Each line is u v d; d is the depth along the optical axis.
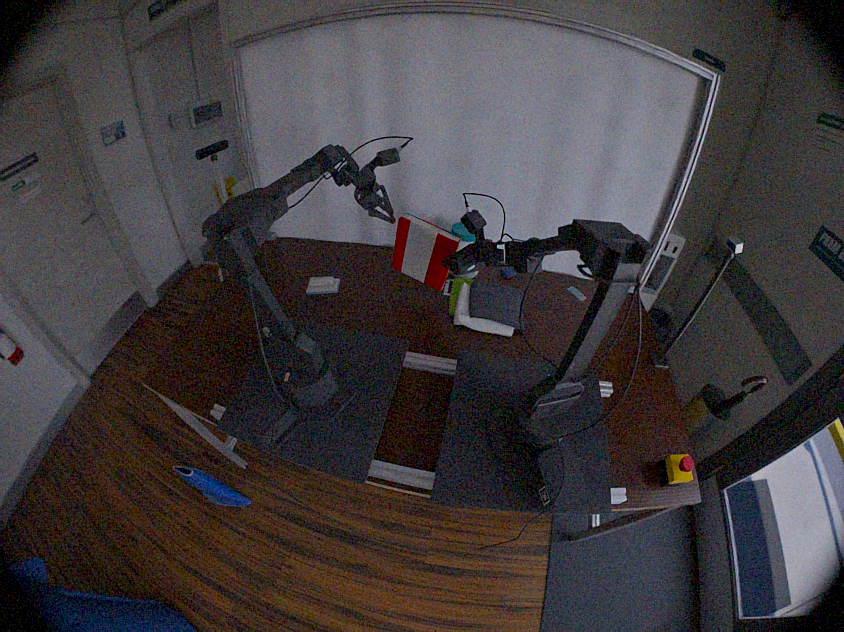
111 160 1.250
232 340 0.806
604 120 0.675
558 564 0.910
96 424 1.158
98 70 0.821
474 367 0.725
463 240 0.928
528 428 0.521
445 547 1.010
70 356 1.196
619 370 0.754
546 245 0.464
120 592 0.553
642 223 0.855
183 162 1.966
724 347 1.056
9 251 0.664
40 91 0.525
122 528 0.789
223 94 2.091
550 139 0.771
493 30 0.574
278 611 0.736
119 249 1.561
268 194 0.379
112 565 0.630
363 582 0.884
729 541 0.629
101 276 1.451
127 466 1.039
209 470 1.151
